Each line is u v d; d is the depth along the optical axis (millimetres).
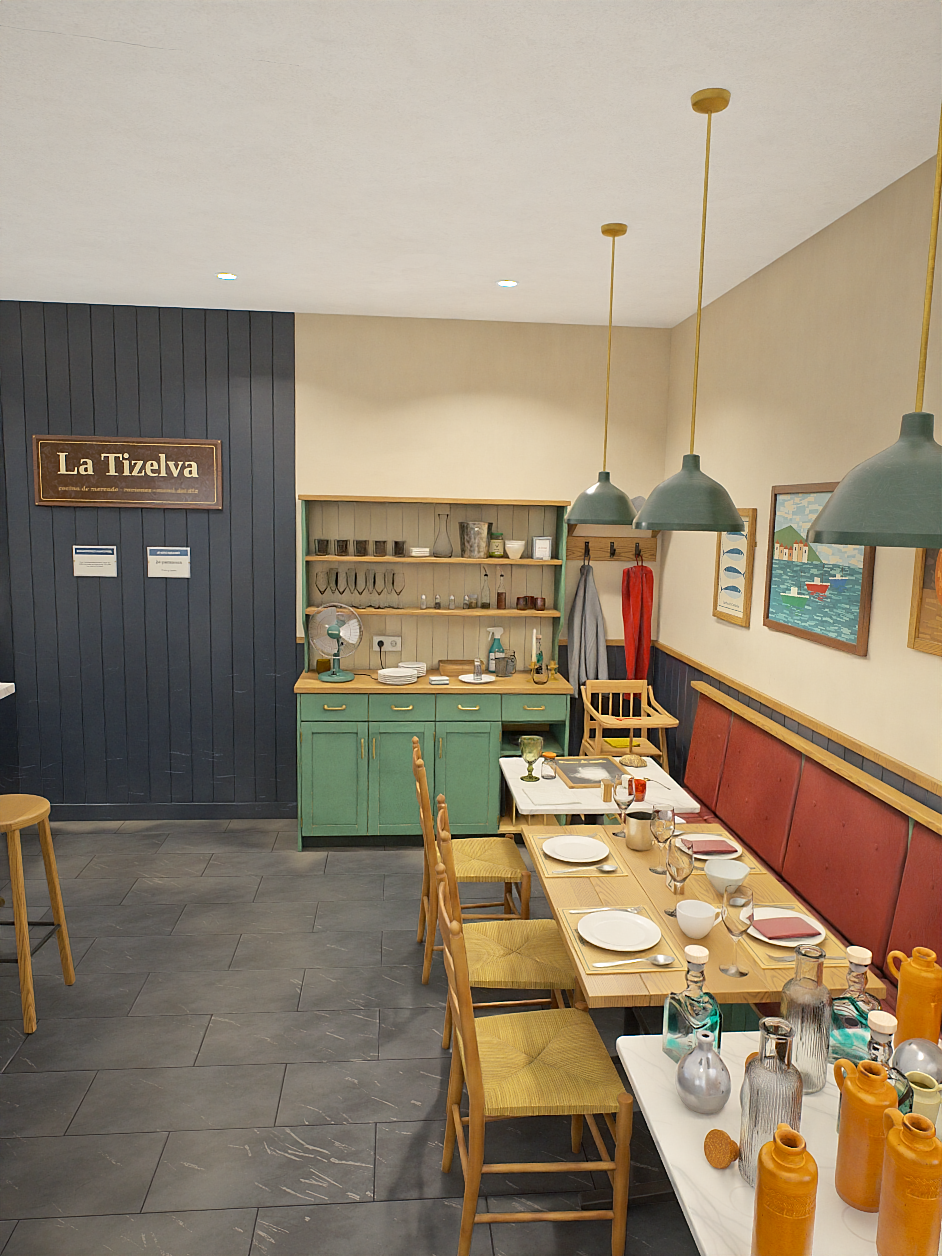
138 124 2449
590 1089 2083
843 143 2473
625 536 5088
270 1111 2635
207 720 5001
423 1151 2484
